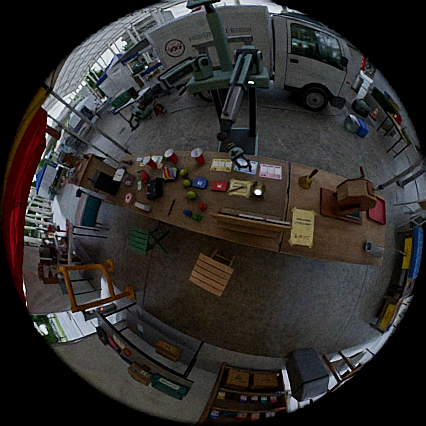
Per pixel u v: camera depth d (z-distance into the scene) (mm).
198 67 474
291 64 843
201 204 720
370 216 472
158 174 949
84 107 3979
